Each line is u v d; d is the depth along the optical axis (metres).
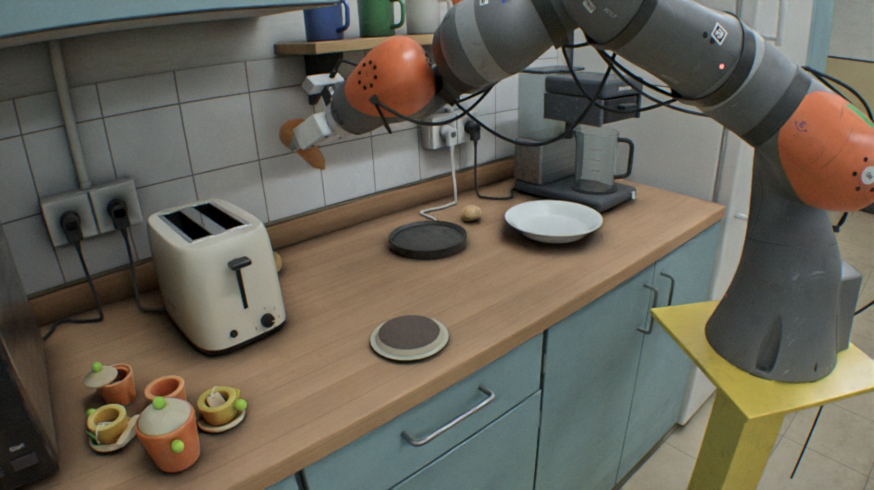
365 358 0.798
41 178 0.838
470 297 0.964
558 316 0.931
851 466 1.528
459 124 1.413
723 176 1.408
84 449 0.607
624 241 1.174
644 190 1.511
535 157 1.422
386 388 0.730
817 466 1.553
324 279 1.049
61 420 0.655
